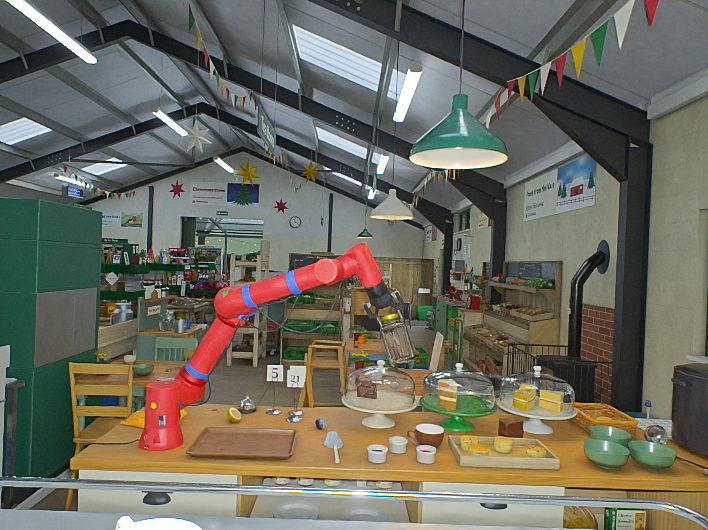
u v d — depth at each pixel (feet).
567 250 19.011
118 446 5.582
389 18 13.955
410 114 23.484
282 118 35.566
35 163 39.806
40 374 10.166
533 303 22.108
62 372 10.959
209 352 5.956
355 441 6.030
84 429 10.264
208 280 37.605
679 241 12.595
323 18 17.656
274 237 55.417
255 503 6.245
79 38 26.454
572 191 18.744
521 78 12.606
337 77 22.812
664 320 13.065
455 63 14.068
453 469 5.309
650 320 13.665
